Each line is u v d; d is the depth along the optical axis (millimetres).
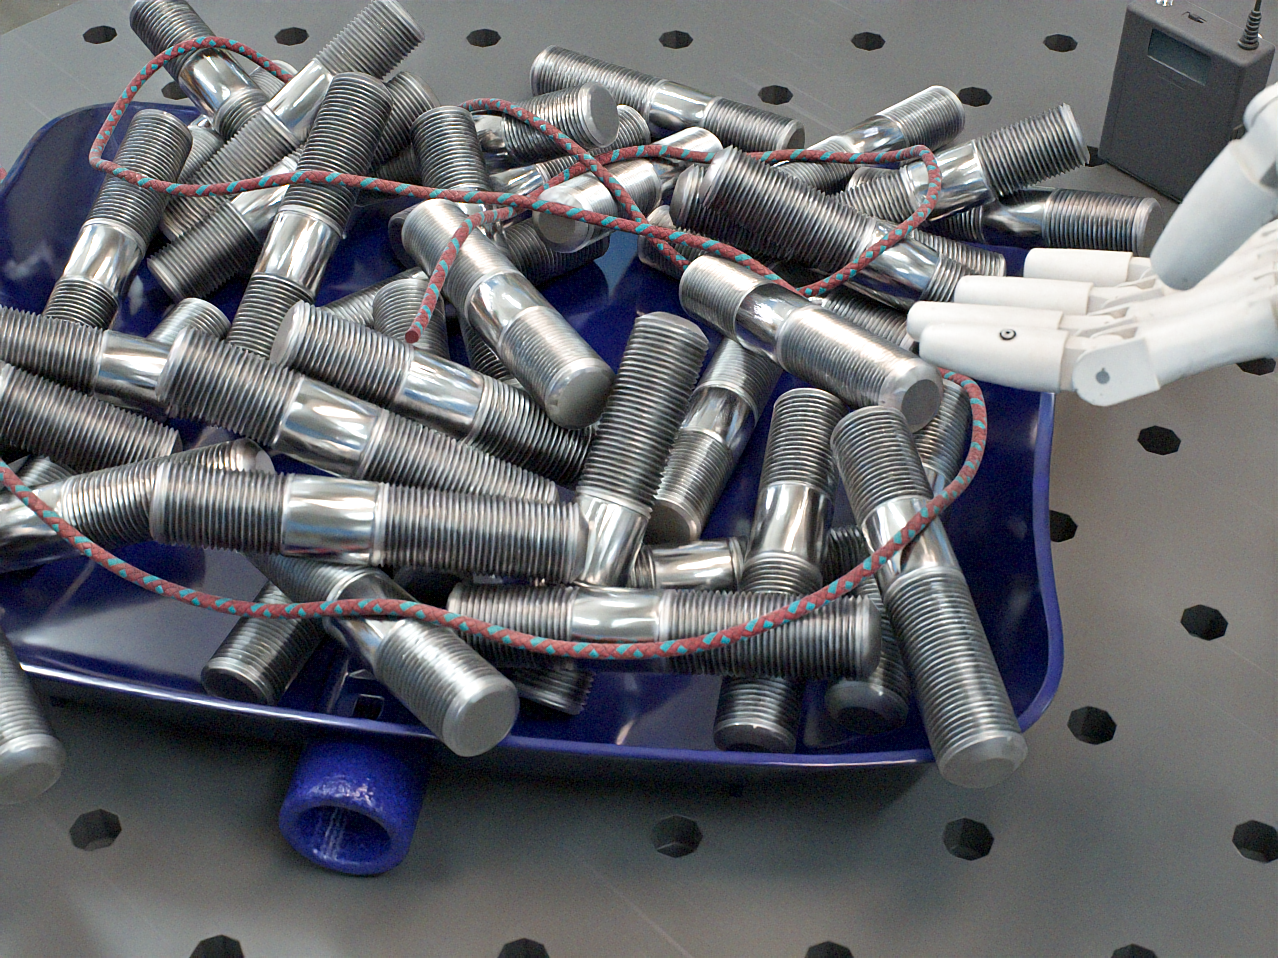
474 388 511
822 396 518
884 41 746
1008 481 532
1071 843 491
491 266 542
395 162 637
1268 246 430
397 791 467
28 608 528
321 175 583
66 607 528
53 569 538
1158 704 522
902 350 513
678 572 512
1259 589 551
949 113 683
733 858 488
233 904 478
